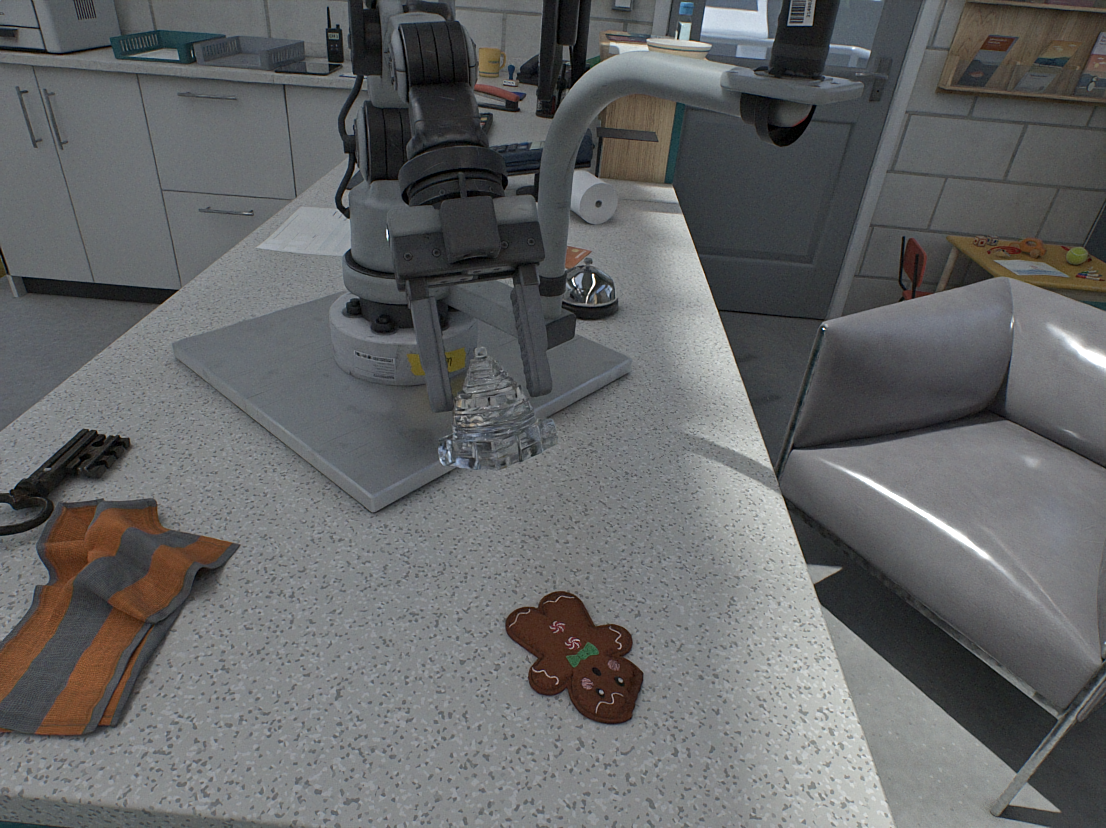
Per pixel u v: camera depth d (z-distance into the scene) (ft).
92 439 1.892
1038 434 5.147
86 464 1.797
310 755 1.227
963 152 9.045
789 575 1.680
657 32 8.515
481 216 1.143
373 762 1.225
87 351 8.268
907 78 8.592
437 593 1.562
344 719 1.290
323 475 1.881
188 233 8.708
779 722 1.343
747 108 1.272
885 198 9.417
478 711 1.323
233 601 1.503
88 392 2.140
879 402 4.793
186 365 2.312
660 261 3.425
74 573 1.509
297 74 7.642
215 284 2.865
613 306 2.838
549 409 2.168
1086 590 3.852
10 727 1.212
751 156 9.270
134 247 8.853
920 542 4.321
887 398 4.791
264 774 1.193
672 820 1.173
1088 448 4.831
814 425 4.873
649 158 4.605
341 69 8.155
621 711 1.329
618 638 1.469
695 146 9.253
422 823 1.143
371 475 1.802
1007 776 4.500
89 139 8.166
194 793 1.158
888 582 4.606
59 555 1.480
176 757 1.207
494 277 1.292
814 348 4.655
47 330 8.634
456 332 2.182
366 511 1.773
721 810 1.193
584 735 1.295
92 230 8.767
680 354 2.610
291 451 1.960
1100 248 9.223
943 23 8.295
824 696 1.398
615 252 3.488
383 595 1.547
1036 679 3.853
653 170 4.644
